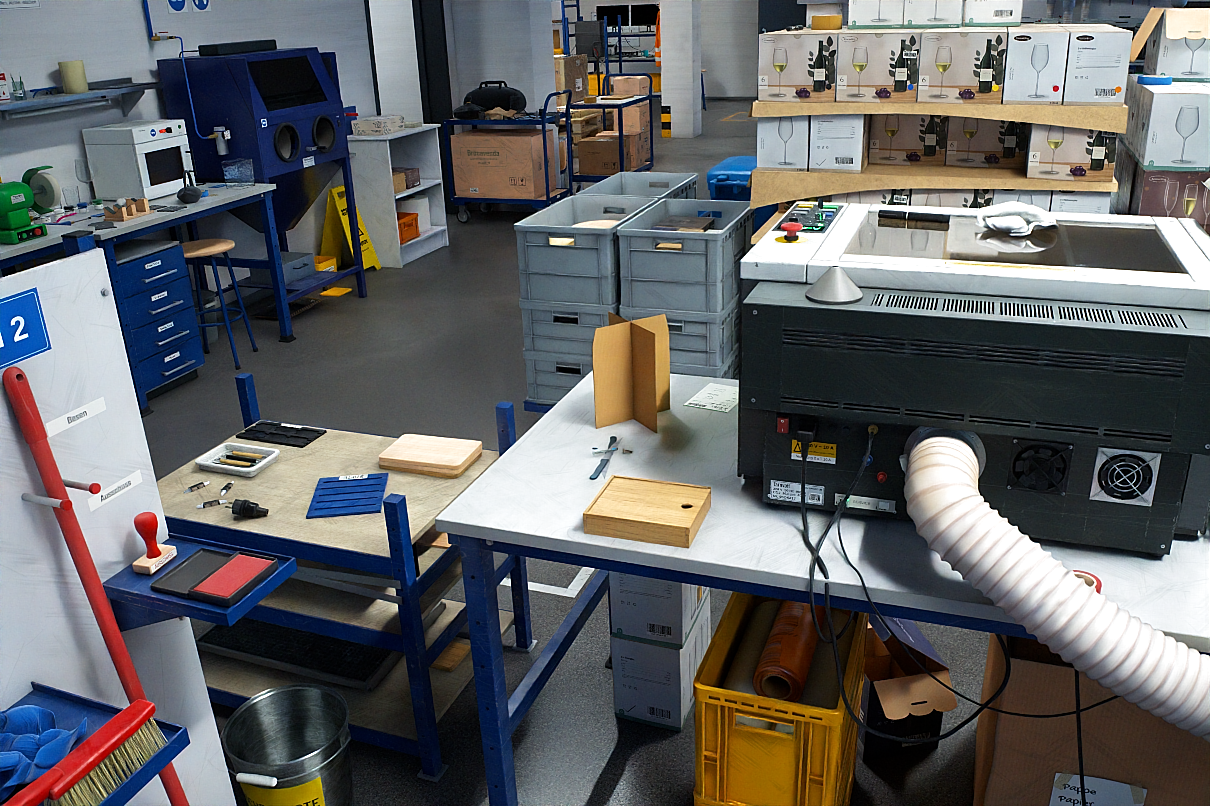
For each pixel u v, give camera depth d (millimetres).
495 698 1886
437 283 6437
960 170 3368
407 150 7250
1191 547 1552
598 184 4530
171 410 4539
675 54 12298
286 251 6280
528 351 3938
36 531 1284
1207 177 3004
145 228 4390
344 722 2205
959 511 1388
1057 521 1549
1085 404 1424
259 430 2738
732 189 4736
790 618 1948
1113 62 2972
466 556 1777
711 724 1771
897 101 3238
